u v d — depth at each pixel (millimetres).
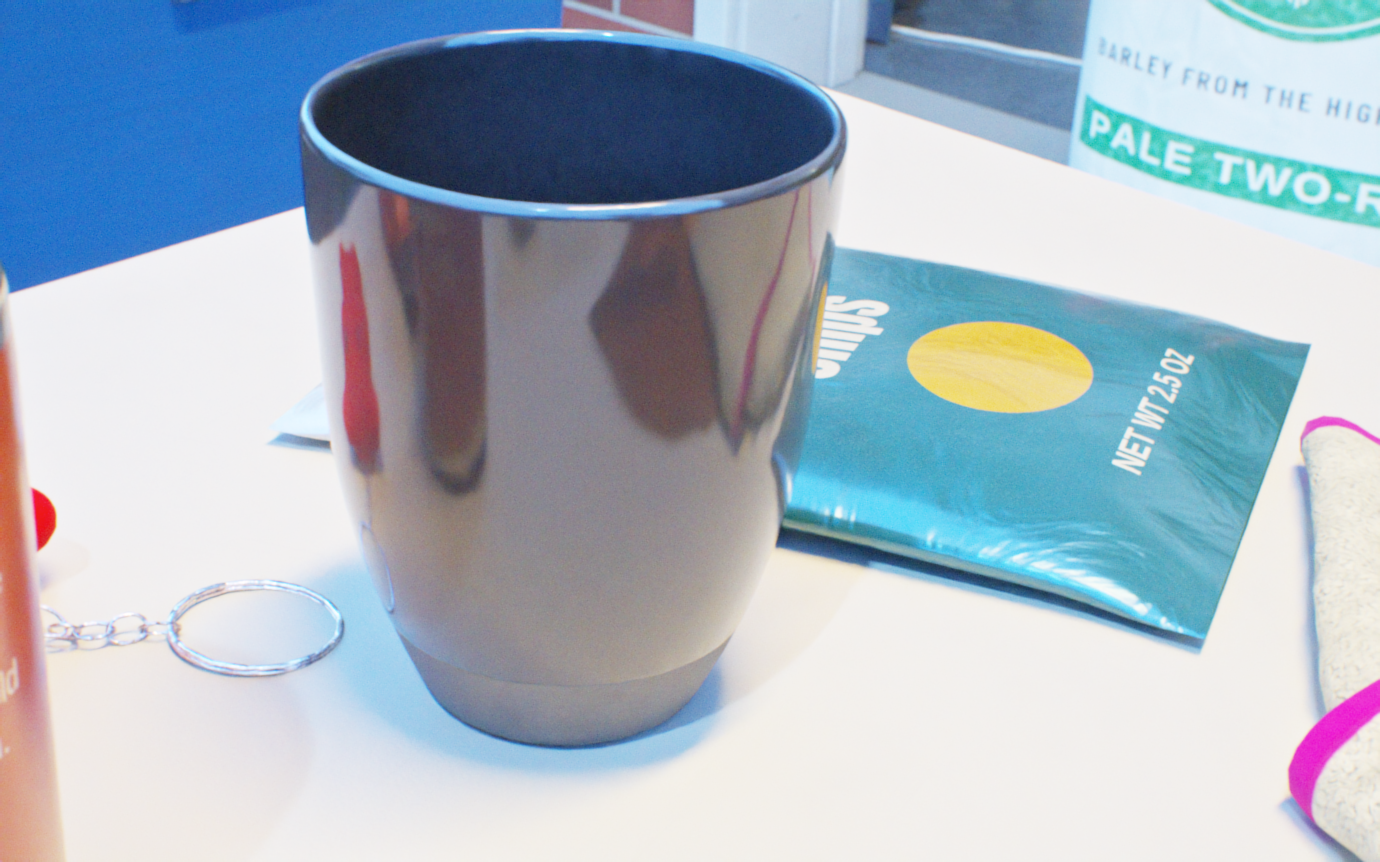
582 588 345
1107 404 464
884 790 369
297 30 1489
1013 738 383
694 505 342
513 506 336
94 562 420
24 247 1399
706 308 325
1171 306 548
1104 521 428
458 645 358
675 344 326
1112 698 396
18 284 1407
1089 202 607
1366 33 1851
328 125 355
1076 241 582
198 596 408
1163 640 413
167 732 374
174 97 1437
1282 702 397
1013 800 368
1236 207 1938
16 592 268
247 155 1499
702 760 374
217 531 432
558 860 349
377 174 320
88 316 515
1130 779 374
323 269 340
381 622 406
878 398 460
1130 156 1992
